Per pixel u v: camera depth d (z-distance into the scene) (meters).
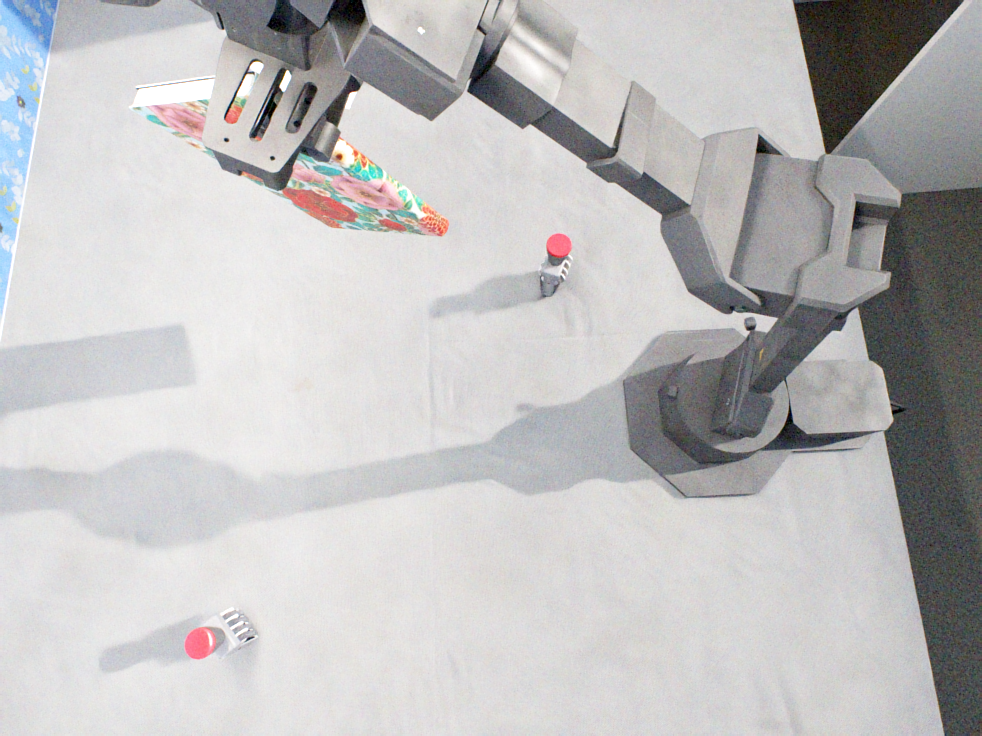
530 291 0.806
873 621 0.699
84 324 0.799
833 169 0.354
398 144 0.864
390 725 0.677
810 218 0.352
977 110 1.428
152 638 0.701
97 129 0.875
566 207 0.837
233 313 0.802
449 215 0.835
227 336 0.794
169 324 0.798
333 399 0.771
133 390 0.776
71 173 0.857
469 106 0.879
